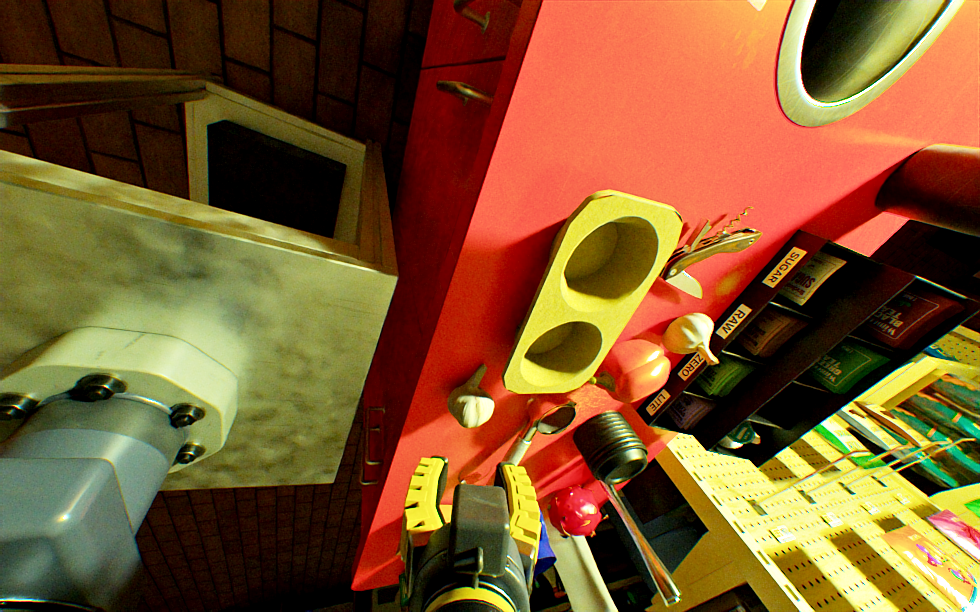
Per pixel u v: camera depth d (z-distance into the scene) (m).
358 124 0.915
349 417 0.421
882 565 0.672
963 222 0.327
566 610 1.919
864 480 0.929
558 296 0.284
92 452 0.229
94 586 0.185
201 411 0.294
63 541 0.153
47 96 0.354
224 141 0.669
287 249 0.274
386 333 0.820
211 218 0.269
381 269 0.313
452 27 0.518
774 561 0.588
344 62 0.828
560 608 1.897
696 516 2.701
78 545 0.161
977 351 1.412
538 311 0.288
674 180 0.298
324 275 0.295
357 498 2.158
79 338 0.257
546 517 0.778
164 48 0.735
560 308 0.293
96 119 0.775
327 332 0.333
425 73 0.722
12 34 0.669
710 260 0.376
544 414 0.426
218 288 0.278
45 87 0.349
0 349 0.262
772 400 0.529
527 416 0.479
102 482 0.168
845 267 0.406
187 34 0.731
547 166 0.259
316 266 0.288
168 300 0.273
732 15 0.228
